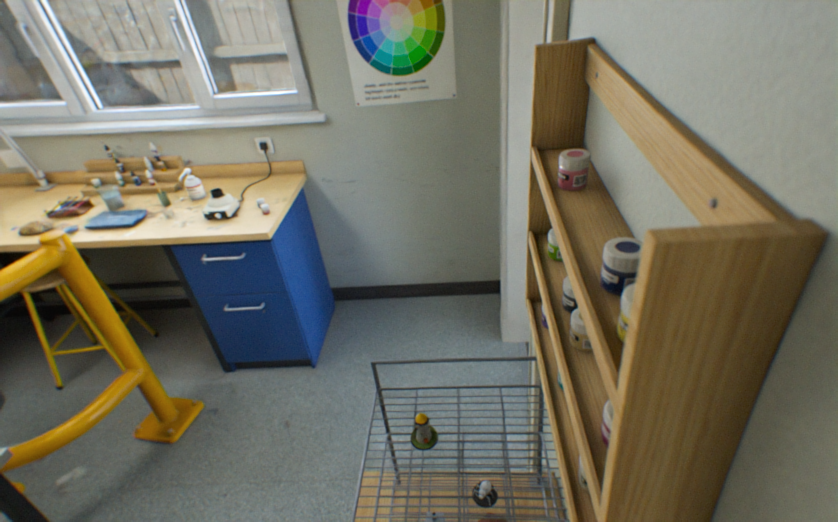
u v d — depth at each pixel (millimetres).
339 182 2669
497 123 2434
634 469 348
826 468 251
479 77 2317
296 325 2459
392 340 2780
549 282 671
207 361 2804
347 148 2554
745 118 299
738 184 291
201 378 2697
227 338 2537
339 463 2168
